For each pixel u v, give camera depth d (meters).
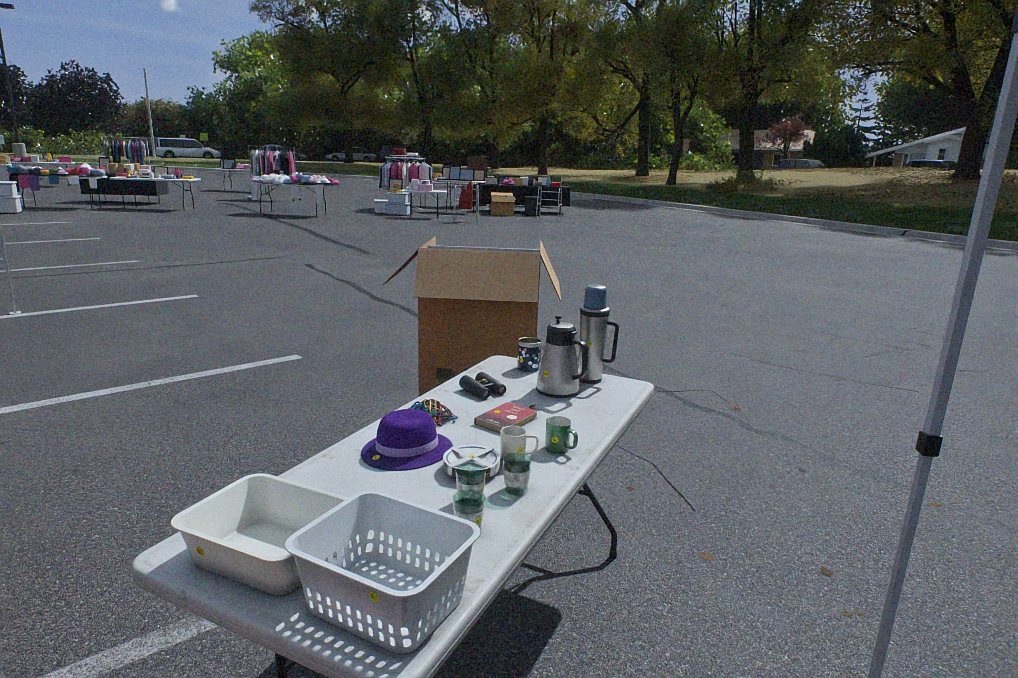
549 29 39.946
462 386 2.525
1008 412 4.539
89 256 9.424
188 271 8.562
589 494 2.727
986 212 1.516
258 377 4.754
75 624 2.281
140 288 7.491
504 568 1.467
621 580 2.611
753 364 5.423
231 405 4.230
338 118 44.218
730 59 28.549
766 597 2.537
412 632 1.185
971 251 1.544
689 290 8.368
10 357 5.013
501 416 2.238
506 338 3.307
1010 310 7.795
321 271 8.853
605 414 2.352
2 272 8.127
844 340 6.245
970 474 3.606
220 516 1.523
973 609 2.506
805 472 3.568
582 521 3.022
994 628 2.407
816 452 3.818
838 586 2.617
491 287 3.129
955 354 1.613
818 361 5.561
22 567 2.574
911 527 1.753
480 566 1.468
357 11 42.374
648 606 2.465
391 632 1.187
